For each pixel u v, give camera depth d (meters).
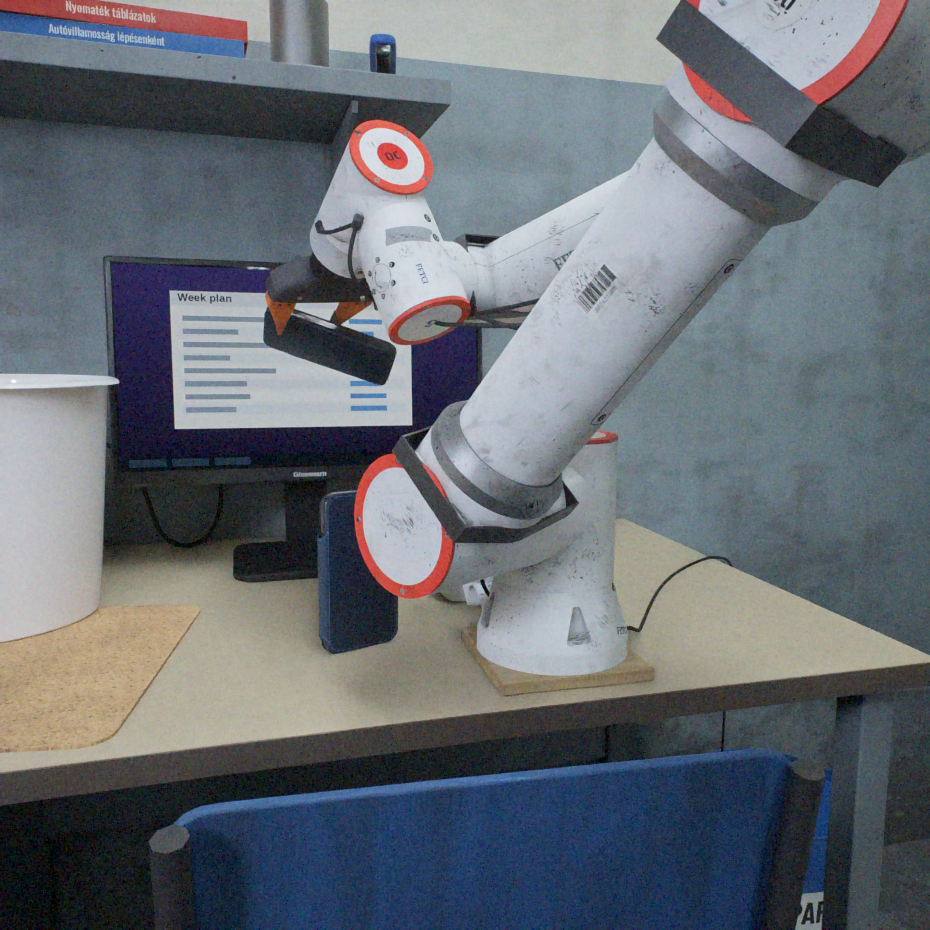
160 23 0.954
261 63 0.969
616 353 0.529
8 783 0.593
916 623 1.710
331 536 0.797
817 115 0.404
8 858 1.042
